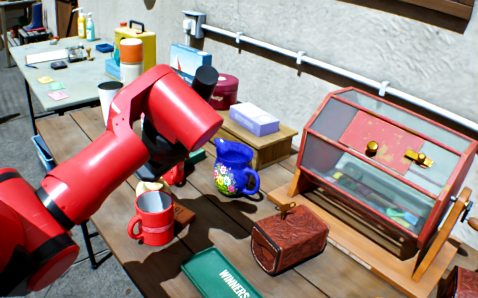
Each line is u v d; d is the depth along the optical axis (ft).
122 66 3.685
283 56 3.874
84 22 7.306
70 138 3.467
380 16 2.869
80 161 1.252
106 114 3.644
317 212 2.738
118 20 6.904
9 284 0.872
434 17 2.506
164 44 5.737
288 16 3.643
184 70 4.107
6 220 0.856
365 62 3.134
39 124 3.670
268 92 4.225
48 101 4.245
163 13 5.495
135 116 1.562
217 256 2.293
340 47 3.287
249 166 2.772
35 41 12.476
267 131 3.223
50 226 1.075
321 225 2.224
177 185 2.966
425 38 2.626
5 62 13.339
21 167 6.831
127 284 4.722
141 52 3.679
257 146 3.056
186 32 4.779
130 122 1.487
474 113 2.492
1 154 7.156
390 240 2.506
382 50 2.964
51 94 4.438
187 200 2.804
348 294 2.108
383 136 2.104
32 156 7.247
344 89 2.535
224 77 3.684
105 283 4.665
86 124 3.774
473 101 2.471
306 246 2.162
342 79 3.385
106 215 2.530
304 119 3.920
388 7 2.783
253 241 2.265
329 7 3.231
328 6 3.236
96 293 4.487
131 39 3.664
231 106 3.429
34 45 6.830
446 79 2.597
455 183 1.881
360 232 2.565
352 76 3.197
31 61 5.715
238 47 4.388
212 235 2.484
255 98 4.432
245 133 3.231
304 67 3.699
